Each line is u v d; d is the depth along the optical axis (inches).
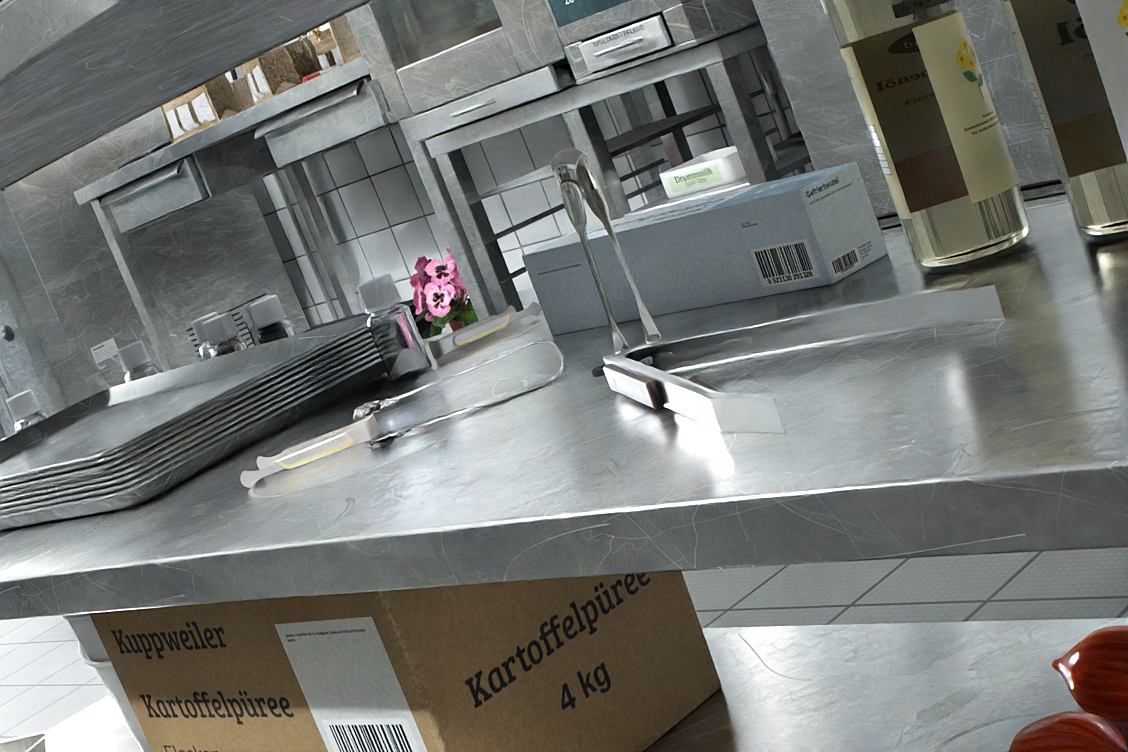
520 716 52.89
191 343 196.19
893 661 54.79
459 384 54.16
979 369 32.58
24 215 183.45
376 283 58.17
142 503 56.94
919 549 28.47
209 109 161.81
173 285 194.56
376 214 191.52
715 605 91.56
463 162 136.41
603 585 55.01
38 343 86.22
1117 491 25.03
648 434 38.04
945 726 49.07
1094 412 27.42
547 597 53.53
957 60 40.04
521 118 127.73
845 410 33.55
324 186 195.26
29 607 53.97
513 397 48.52
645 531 33.09
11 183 84.72
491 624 52.15
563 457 39.15
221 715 58.75
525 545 35.83
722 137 152.78
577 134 124.86
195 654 58.05
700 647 57.84
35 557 55.74
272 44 64.82
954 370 33.21
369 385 61.61
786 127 145.49
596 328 54.22
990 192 40.99
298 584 42.56
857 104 105.55
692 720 57.02
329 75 143.54
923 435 29.96
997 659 51.71
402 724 51.90
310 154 151.91
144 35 43.22
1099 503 25.38
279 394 58.85
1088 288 35.30
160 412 66.44
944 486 27.45
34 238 184.27
